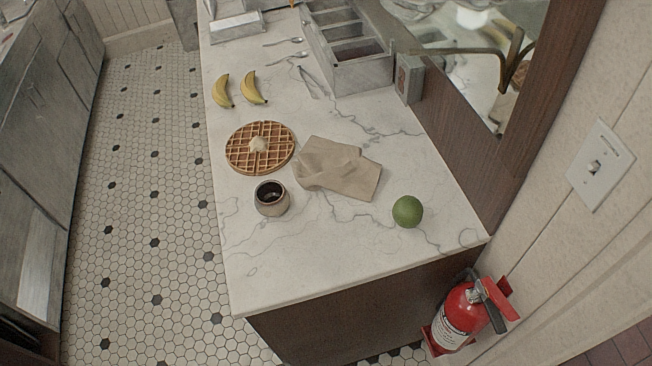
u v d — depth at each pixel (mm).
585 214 481
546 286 609
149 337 1566
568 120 473
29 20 1764
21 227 1431
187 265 1781
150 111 2515
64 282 1748
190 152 2240
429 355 1411
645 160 361
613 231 432
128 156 2266
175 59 2888
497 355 813
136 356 1513
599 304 461
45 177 1697
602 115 410
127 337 1569
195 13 2706
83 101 2320
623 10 335
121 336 1571
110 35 2866
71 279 1760
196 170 2148
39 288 1442
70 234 1934
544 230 587
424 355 1450
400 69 874
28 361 1275
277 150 920
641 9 313
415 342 1486
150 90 2666
